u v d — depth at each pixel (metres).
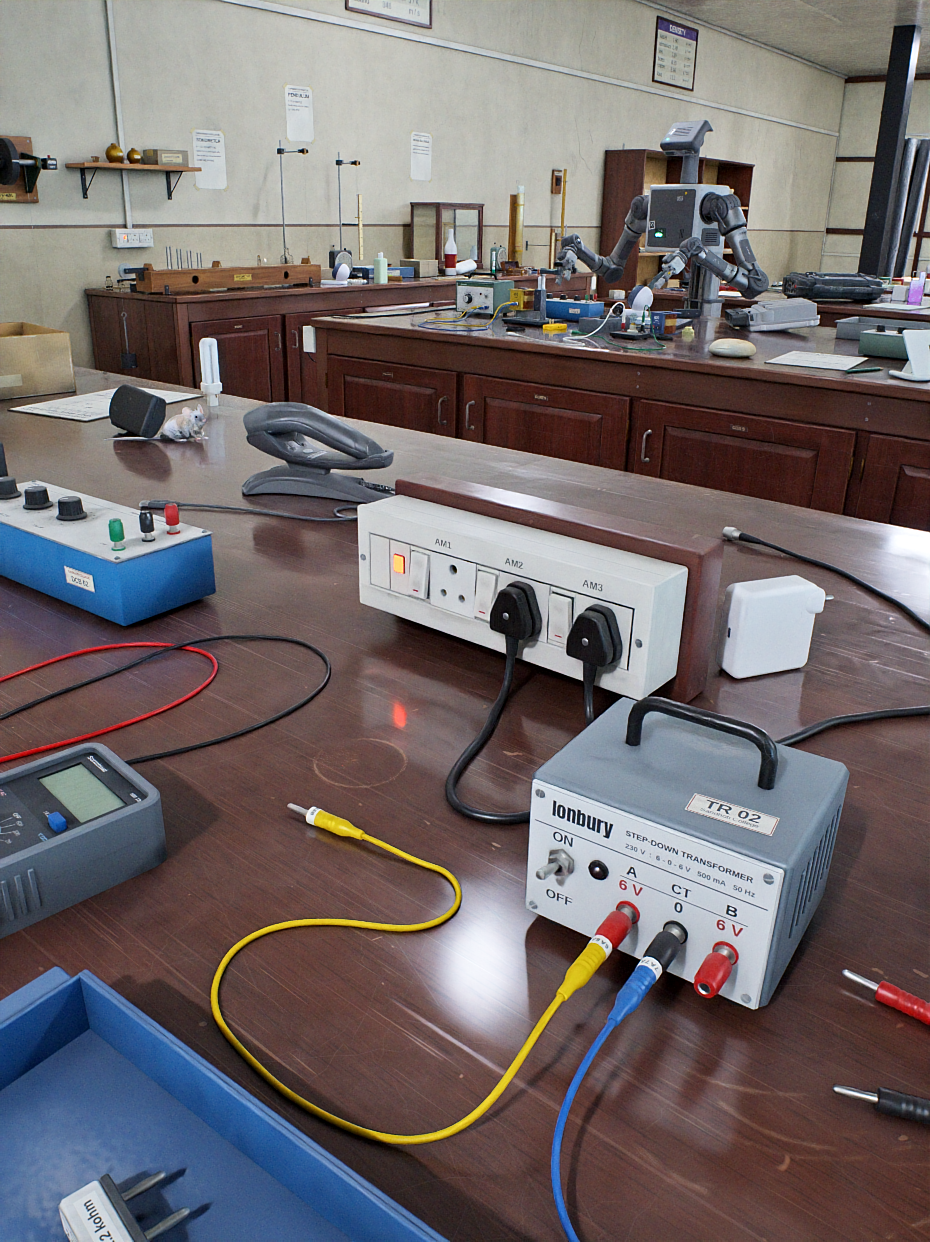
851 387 2.272
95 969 0.461
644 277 8.971
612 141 8.024
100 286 4.865
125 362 4.481
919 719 0.710
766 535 1.122
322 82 5.589
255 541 1.071
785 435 2.417
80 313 4.821
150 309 4.497
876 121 11.410
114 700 0.718
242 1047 0.416
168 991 0.449
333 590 0.935
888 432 2.266
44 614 0.869
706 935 0.432
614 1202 0.354
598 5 7.400
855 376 2.323
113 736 0.669
